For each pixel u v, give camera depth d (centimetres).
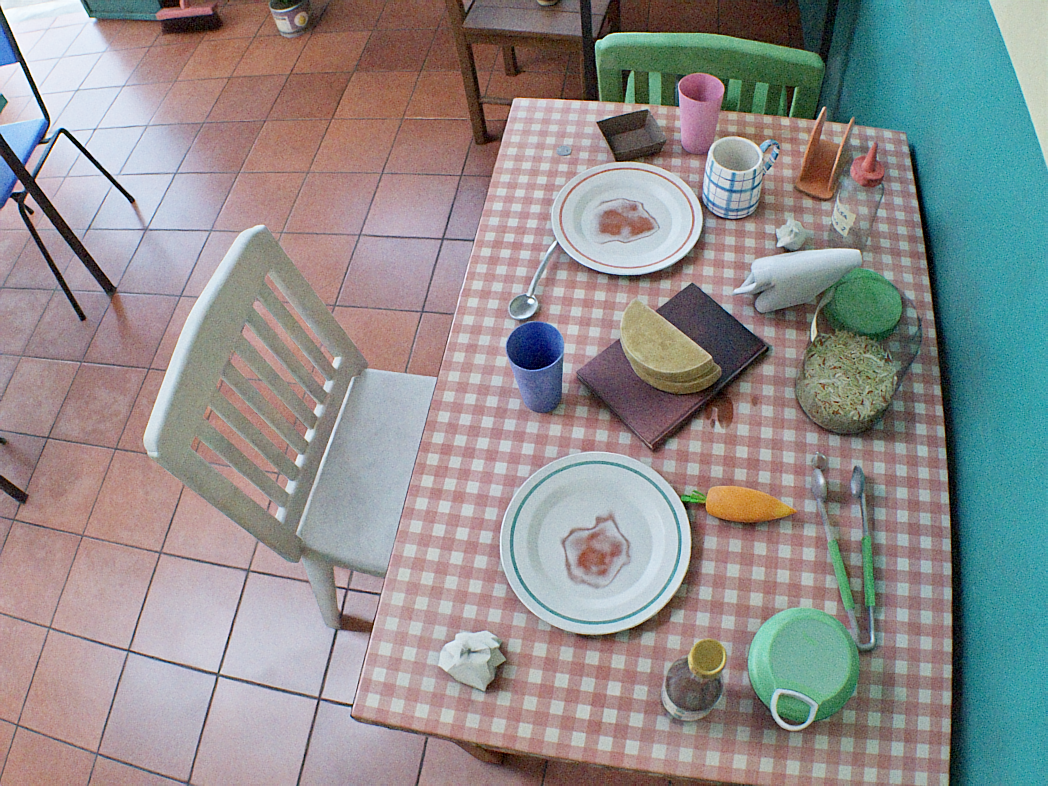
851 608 87.8
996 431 85.3
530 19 200.0
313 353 140.7
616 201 123.9
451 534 101.2
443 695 91.4
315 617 176.4
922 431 98.6
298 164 249.8
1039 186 75.8
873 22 152.6
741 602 91.8
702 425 103.7
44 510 199.8
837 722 83.2
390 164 243.4
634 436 104.3
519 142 133.8
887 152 123.0
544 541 98.6
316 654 172.1
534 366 107.6
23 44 327.7
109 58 304.7
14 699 174.6
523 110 137.8
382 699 92.1
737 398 104.9
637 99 149.0
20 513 200.5
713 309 110.5
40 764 166.0
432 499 103.9
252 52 287.1
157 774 162.4
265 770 160.7
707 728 85.3
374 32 281.2
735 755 83.4
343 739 162.2
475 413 109.2
